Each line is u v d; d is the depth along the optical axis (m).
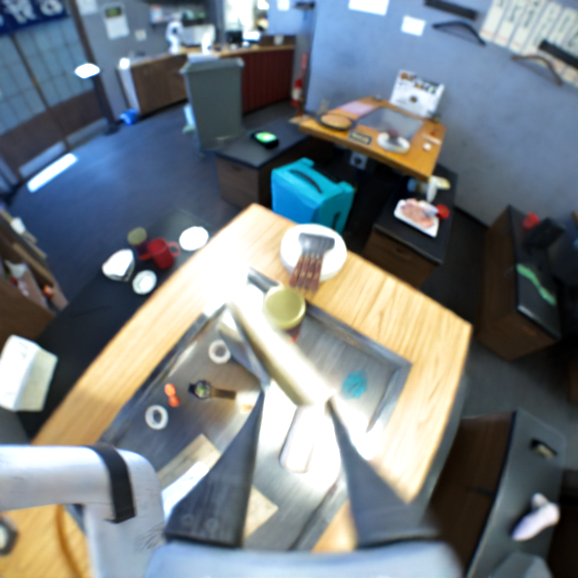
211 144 1.956
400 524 0.061
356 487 0.083
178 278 0.567
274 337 0.165
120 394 0.406
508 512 0.470
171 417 0.412
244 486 0.085
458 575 0.402
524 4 0.598
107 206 1.676
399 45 1.221
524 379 1.161
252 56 2.128
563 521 0.614
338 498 0.345
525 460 0.566
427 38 1.080
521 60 0.837
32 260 1.080
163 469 0.348
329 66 1.624
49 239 1.450
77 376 0.628
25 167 1.859
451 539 0.540
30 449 0.100
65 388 0.597
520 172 1.362
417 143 1.159
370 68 1.478
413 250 1.092
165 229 1.004
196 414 0.423
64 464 0.108
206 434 0.405
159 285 0.855
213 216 1.656
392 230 1.116
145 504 0.145
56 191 1.797
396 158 1.001
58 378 0.607
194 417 0.420
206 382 0.450
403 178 1.405
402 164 0.981
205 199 1.752
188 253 0.944
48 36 1.242
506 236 1.395
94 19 1.465
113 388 0.410
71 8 1.220
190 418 0.417
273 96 2.913
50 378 0.597
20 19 0.892
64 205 1.678
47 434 0.323
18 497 0.069
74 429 0.345
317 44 1.501
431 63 1.206
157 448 0.374
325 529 0.311
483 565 0.382
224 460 0.097
